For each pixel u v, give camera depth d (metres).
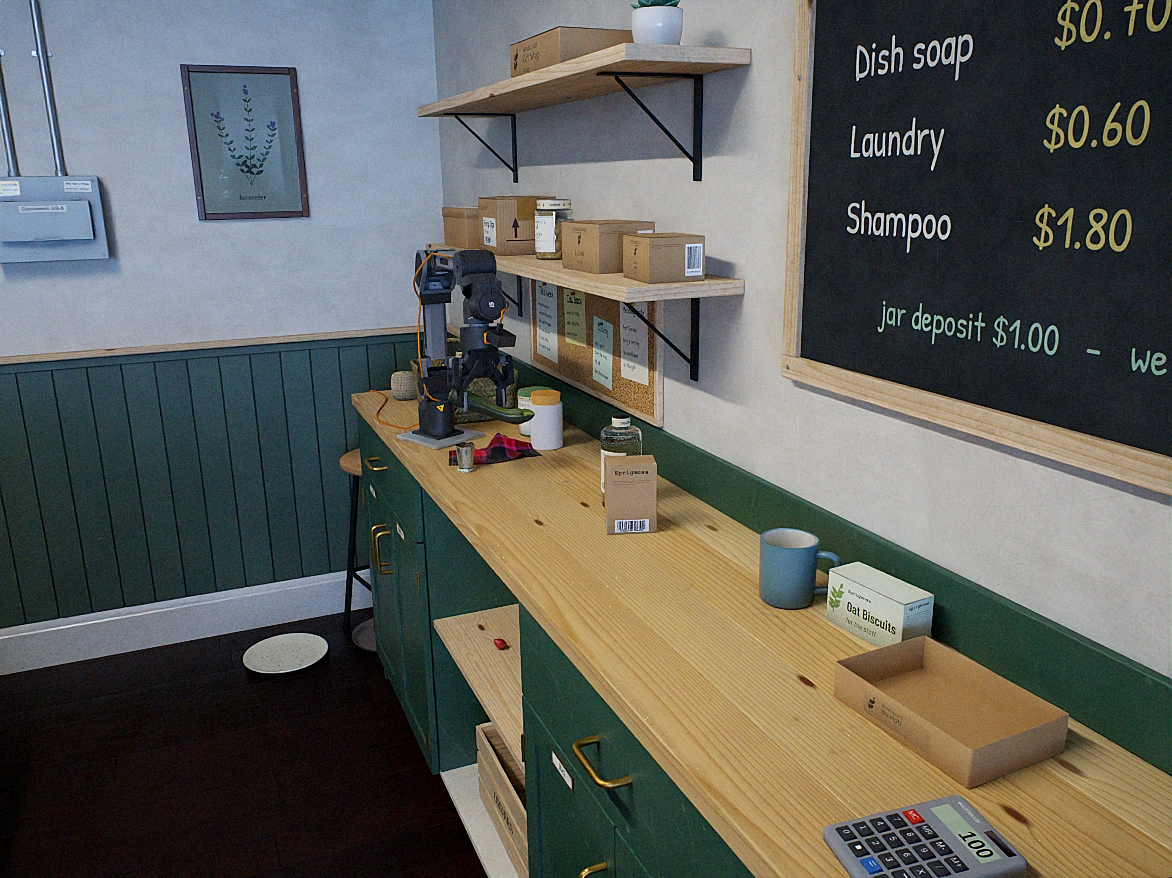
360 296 3.216
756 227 1.528
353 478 3.145
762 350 1.554
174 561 3.174
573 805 1.373
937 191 1.142
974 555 1.175
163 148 2.878
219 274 3.025
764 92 1.464
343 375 3.247
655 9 1.481
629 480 1.590
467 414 2.366
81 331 2.909
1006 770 0.951
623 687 1.130
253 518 3.243
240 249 3.031
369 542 2.811
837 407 1.391
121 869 2.165
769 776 0.958
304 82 2.988
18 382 2.866
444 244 2.596
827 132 1.317
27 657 3.057
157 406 3.037
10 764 2.567
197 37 2.843
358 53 3.030
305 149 3.036
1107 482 0.990
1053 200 0.994
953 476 1.192
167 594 3.191
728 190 1.591
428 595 2.209
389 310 3.266
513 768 2.212
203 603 3.239
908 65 1.161
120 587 3.126
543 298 2.430
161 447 3.071
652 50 1.417
